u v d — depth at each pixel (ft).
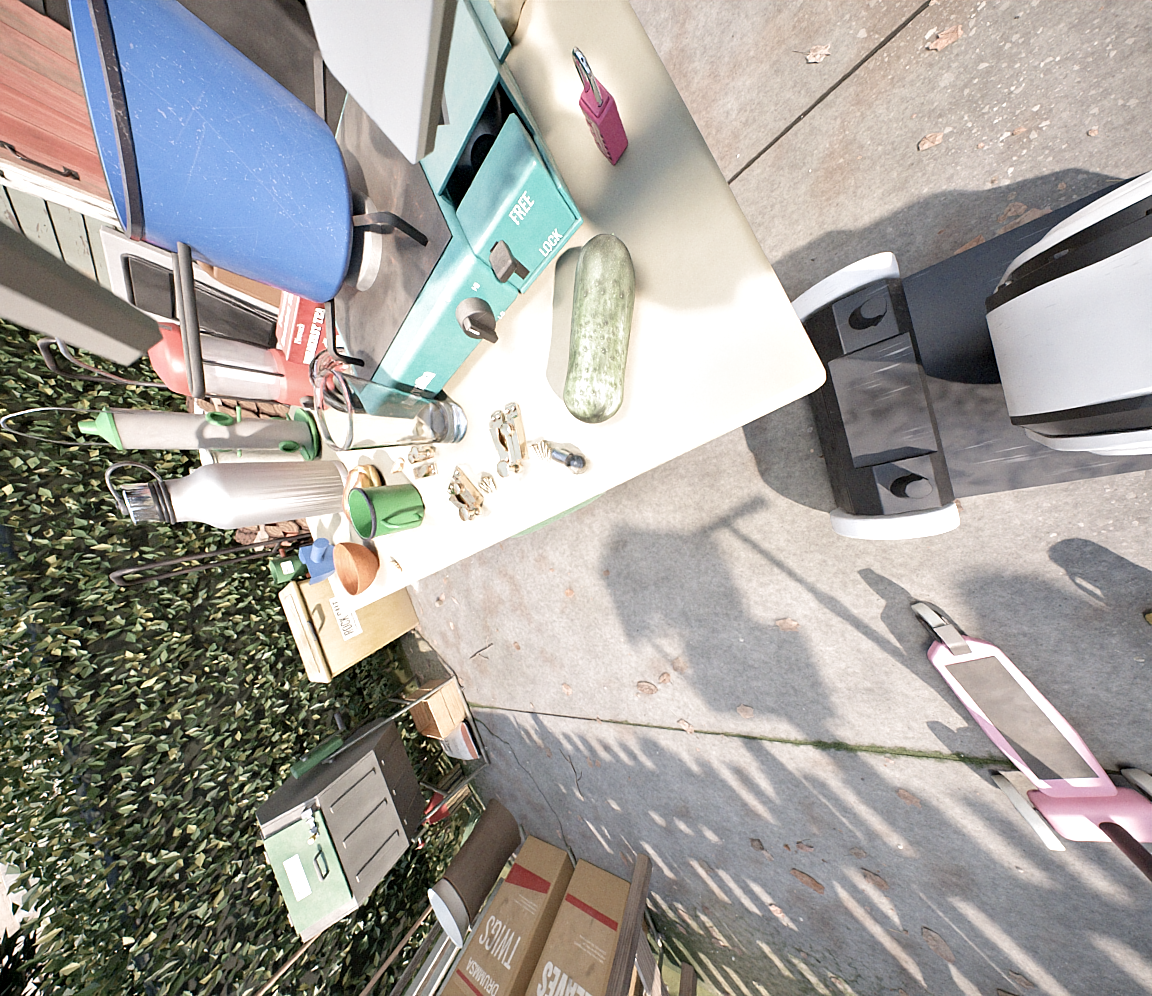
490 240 0.683
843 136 1.965
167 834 4.451
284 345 1.453
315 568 2.129
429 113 0.180
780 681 2.835
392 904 5.928
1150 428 0.596
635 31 0.636
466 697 6.314
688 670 3.349
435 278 0.785
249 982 4.525
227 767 5.117
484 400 1.105
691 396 0.715
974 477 1.591
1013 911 2.197
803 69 2.003
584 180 0.756
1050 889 2.066
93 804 3.976
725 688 3.150
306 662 5.613
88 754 4.192
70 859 3.731
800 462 2.439
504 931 4.544
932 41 1.694
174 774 4.685
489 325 0.874
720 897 3.683
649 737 3.830
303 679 6.143
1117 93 1.419
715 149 2.352
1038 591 1.870
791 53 2.019
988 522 1.937
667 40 2.380
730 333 0.647
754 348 0.629
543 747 5.139
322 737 5.982
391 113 0.183
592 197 0.753
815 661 2.643
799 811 2.958
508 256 0.681
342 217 0.722
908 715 2.349
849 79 1.900
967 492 1.616
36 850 3.575
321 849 4.117
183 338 0.700
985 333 1.481
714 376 0.680
